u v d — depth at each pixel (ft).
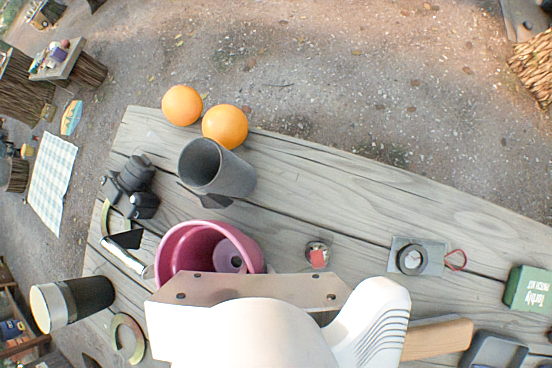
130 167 1.150
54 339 5.014
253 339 0.201
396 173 1.009
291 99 3.920
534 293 0.633
